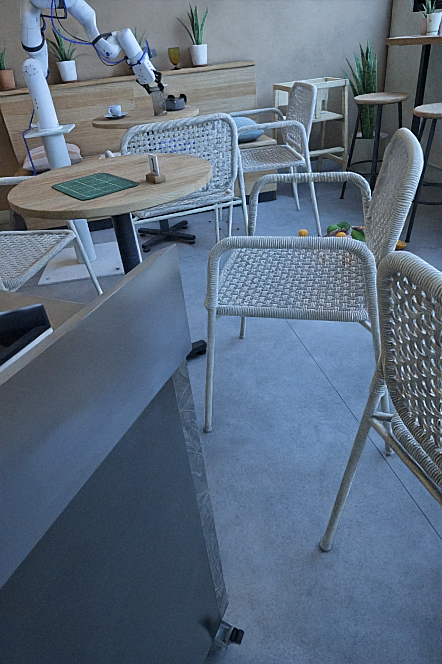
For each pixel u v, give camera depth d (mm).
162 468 537
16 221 3121
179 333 503
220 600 844
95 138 3200
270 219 3011
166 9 3023
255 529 1139
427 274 520
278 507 1185
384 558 1047
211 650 923
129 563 500
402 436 778
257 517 1167
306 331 1860
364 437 884
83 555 417
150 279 431
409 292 587
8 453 303
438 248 2396
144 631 563
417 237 2541
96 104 3090
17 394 302
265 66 3349
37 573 363
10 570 322
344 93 3133
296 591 1004
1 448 297
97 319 367
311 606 975
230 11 3115
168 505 569
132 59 2145
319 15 3255
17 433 308
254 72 3216
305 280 1337
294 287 1295
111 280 2451
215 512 1191
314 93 2270
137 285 412
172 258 462
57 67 3051
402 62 3358
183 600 669
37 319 476
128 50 2110
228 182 2009
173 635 654
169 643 645
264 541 1110
